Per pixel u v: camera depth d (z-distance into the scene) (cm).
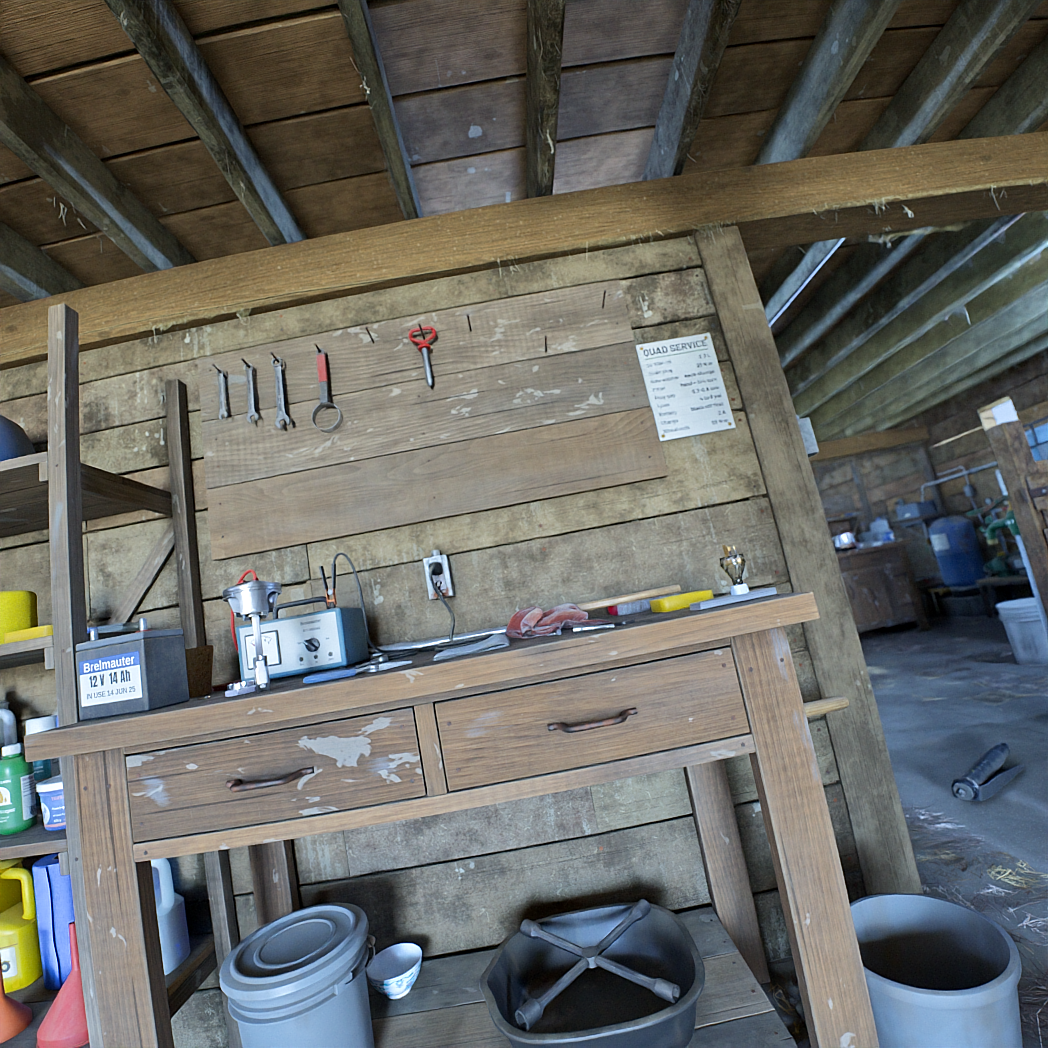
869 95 151.3
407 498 131.0
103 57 107.2
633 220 142.4
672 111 136.8
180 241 160.3
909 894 87.0
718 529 130.6
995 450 201.7
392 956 110.7
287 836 73.6
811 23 126.4
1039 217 215.6
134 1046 69.0
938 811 161.7
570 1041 73.9
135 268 166.9
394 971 108.8
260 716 71.8
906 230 201.6
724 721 75.2
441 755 75.4
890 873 115.2
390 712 76.4
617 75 133.6
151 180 137.1
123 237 132.2
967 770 184.5
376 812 74.0
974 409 484.0
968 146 145.5
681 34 122.7
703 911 113.2
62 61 103.9
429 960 115.6
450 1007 98.0
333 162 144.2
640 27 121.8
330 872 118.9
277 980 78.6
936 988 82.6
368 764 75.1
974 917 78.7
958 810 159.4
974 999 63.9
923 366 395.9
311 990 79.6
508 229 142.5
